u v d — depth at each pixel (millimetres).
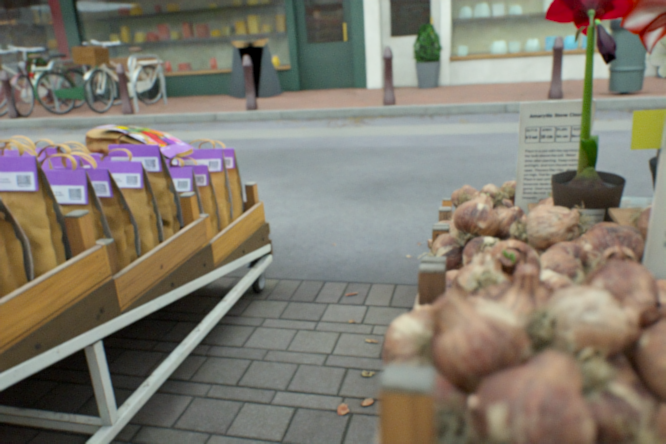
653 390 507
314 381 1728
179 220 1810
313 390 1684
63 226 1300
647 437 392
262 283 2365
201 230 1784
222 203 2111
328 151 5307
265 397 1666
